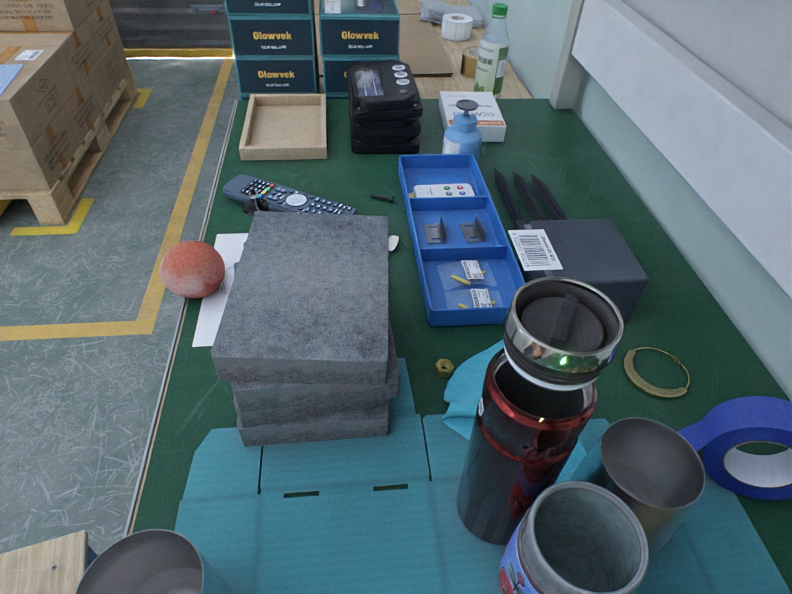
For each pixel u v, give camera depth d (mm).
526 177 895
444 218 795
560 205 839
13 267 1870
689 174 683
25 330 1666
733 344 641
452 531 466
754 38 632
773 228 554
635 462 474
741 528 477
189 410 546
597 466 411
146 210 2139
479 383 579
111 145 2492
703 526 477
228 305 466
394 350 483
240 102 1053
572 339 306
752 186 579
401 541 458
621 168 946
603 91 996
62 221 2043
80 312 1730
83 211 2118
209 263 630
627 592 315
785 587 442
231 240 744
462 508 457
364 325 458
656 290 705
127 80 2741
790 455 487
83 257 1922
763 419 453
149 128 2622
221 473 495
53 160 1996
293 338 443
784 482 475
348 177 872
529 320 316
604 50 882
